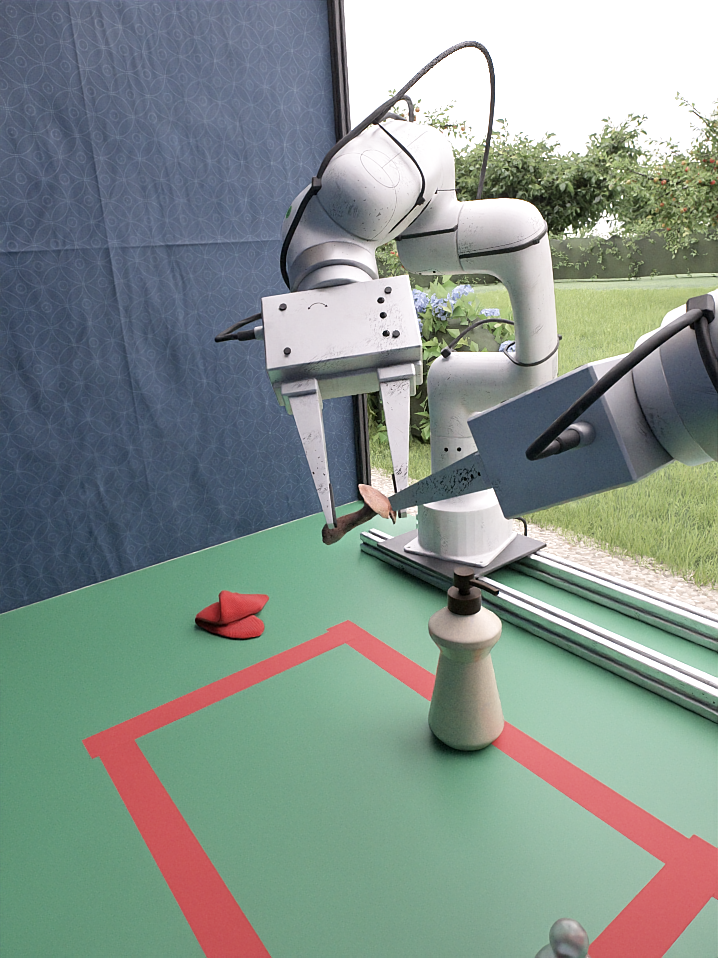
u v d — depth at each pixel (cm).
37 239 89.0
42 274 90.3
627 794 58.3
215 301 105.7
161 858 54.8
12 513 94.4
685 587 263.8
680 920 47.2
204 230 102.2
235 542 115.9
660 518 328.3
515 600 85.1
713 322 27.8
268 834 56.5
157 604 96.3
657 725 66.3
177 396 105.3
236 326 60.1
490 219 74.0
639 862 51.9
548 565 94.3
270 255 109.7
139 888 52.3
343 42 107.3
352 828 56.6
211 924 49.1
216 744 67.5
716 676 73.0
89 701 75.5
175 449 107.0
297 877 52.4
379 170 54.4
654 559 283.0
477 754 64.0
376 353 52.1
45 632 90.6
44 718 73.1
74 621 93.0
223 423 111.1
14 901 51.9
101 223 93.3
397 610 90.6
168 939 48.2
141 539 106.8
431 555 97.0
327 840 55.6
